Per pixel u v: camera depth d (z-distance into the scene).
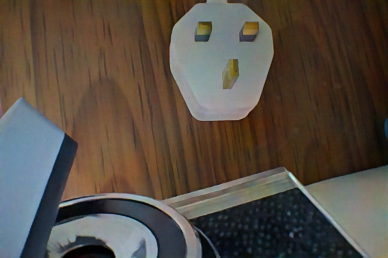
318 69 0.328
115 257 0.058
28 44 0.312
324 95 0.325
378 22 0.340
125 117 0.309
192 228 0.058
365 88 0.329
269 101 0.320
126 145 0.305
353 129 0.322
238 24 0.299
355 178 0.261
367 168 0.318
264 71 0.295
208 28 0.279
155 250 0.056
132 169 0.303
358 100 0.327
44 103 0.305
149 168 0.304
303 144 0.317
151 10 0.324
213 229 0.066
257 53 0.297
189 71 0.291
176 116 0.312
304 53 0.329
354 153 0.319
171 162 0.306
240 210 0.069
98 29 0.318
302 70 0.327
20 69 0.308
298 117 0.320
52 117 0.304
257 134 0.315
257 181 0.074
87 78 0.311
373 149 0.321
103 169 0.301
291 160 0.314
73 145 0.053
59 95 0.307
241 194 0.073
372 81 0.330
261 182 0.074
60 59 0.312
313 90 0.325
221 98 0.289
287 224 0.066
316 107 0.323
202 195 0.072
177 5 0.327
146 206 0.063
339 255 0.060
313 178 0.313
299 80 0.325
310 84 0.325
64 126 0.304
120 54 0.316
